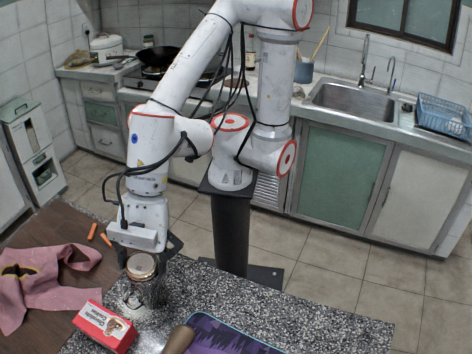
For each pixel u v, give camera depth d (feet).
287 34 2.271
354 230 6.094
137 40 7.864
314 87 5.741
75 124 8.084
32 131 5.825
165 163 1.833
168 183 7.638
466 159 4.251
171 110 2.226
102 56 6.621
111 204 6.941
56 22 6.487
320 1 5.617
